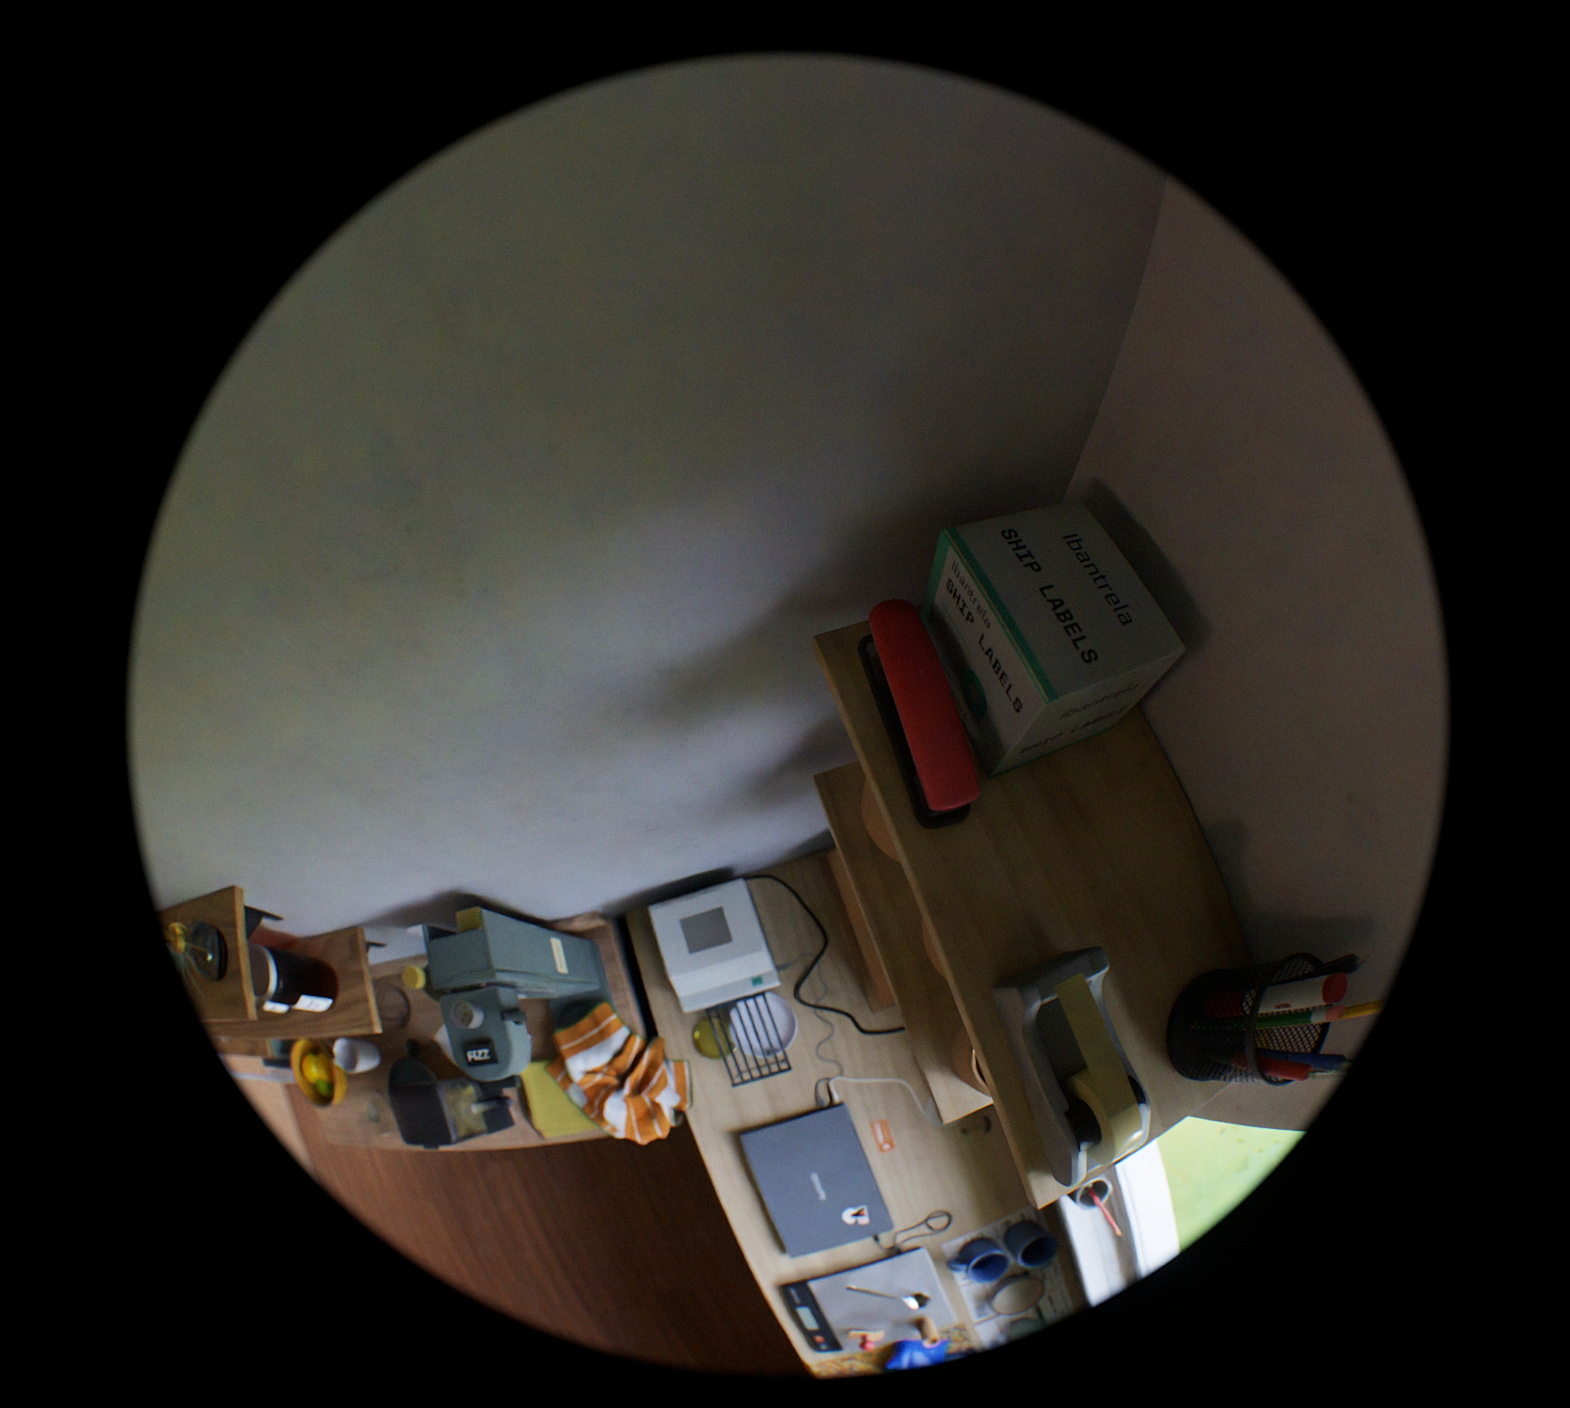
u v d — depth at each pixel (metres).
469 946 0.672
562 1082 0.940
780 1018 1.038
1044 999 0.271
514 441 0.239
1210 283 0.188
